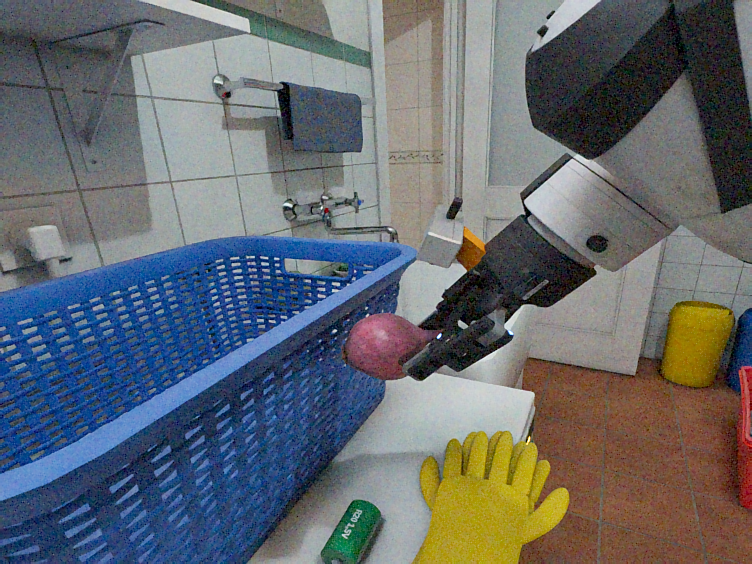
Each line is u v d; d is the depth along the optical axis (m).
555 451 1.612
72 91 0.589
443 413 0.592
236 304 0.715
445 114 2.112
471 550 0.370
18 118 0.542
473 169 2.100
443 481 0.450
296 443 0.415
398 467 0.495
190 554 0.309
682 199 0.194
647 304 1.952
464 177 2.134
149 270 0.583
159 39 0.564
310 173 1.076
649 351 2.255
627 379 2.077
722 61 0.145
